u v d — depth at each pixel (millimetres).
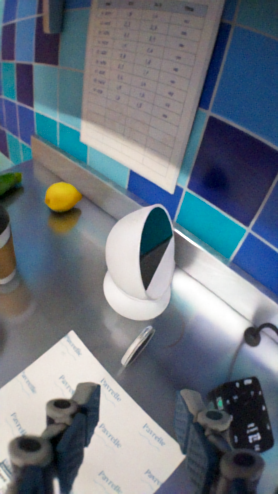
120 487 166
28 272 321
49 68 375
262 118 211
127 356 229
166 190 343
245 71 196
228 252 326
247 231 290
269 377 272
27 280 312
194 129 271
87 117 372
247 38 173
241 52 186
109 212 435
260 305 305
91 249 374
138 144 334
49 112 441
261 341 310
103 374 248
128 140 342
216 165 277
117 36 257
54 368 240
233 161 259
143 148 331
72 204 408
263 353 297
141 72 268
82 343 268
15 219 387
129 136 337
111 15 241
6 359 234
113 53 276
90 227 407
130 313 298
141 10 215
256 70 188
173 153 303
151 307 301
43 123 474
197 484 56
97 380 242
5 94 530
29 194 440
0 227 237
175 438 211
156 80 262
